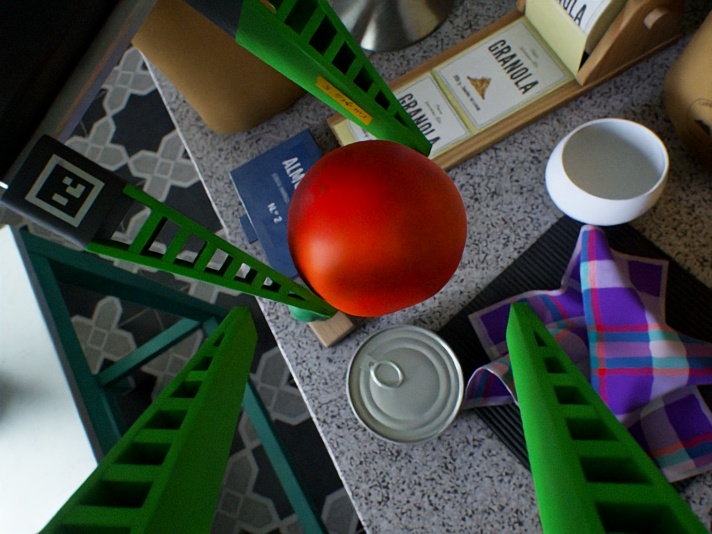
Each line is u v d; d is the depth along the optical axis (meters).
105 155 1.644
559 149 0.352
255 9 0.130
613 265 0.335
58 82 0.126
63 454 0.559
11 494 0.561
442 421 0.335
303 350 0.408
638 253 0.366
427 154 0.157
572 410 0.092
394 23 0.444
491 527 0.348
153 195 1.564
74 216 0.122
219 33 0.361
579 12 0.346
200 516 0.100
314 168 0.145
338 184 0.133
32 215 0.120
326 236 0.134
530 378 0.104
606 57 0.368
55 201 0.120
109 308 1.501
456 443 0.366
